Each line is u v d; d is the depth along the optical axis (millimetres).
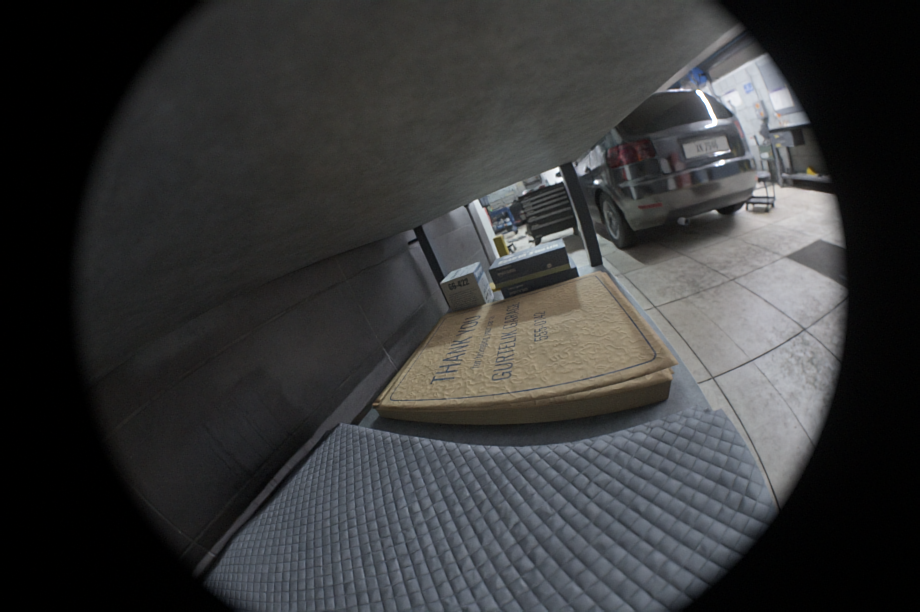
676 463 77
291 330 361
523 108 128
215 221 76
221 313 246
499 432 257
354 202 194
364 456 202
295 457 276
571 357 281
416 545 97
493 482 135
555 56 68
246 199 82
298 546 91
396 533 109
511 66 74
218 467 154
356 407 436
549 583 51
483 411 267
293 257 262
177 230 55
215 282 145
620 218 1660
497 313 526
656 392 174
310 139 74
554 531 82
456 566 77
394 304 654
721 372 443
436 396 328
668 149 1010
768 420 186
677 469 73
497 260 671
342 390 421
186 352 177
